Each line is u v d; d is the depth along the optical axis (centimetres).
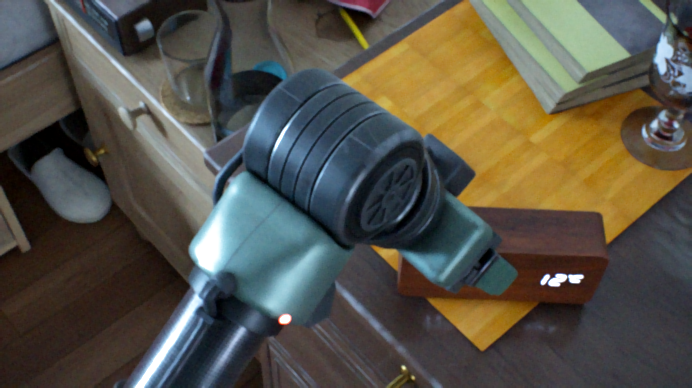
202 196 124.5
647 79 85.5
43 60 147.4
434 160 56.7
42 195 181.4
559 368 69.8
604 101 85.1
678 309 73.0
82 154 188.8
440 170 56.8
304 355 99.1
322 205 44.0
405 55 88.0
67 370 161.5
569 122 83.6
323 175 43.6
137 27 110.9
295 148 44.3
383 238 51.5
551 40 82.6
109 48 115.4
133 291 170.7
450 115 83.8
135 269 173.4
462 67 87.2
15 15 141.8
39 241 176.6
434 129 82.8
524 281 70.2
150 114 121.9
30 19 143.9
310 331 92.7
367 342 81.5
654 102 85.1
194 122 108.1
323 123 44.2
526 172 80.2
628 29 83.1
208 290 43.7
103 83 130.5
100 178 185.4
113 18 109.3
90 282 171.6
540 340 71.1
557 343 71.0
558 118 83.8
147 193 147.1
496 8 86.6
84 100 144.7
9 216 165.7
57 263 173.9
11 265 173.4
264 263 44.2
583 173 80.3
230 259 44.4
